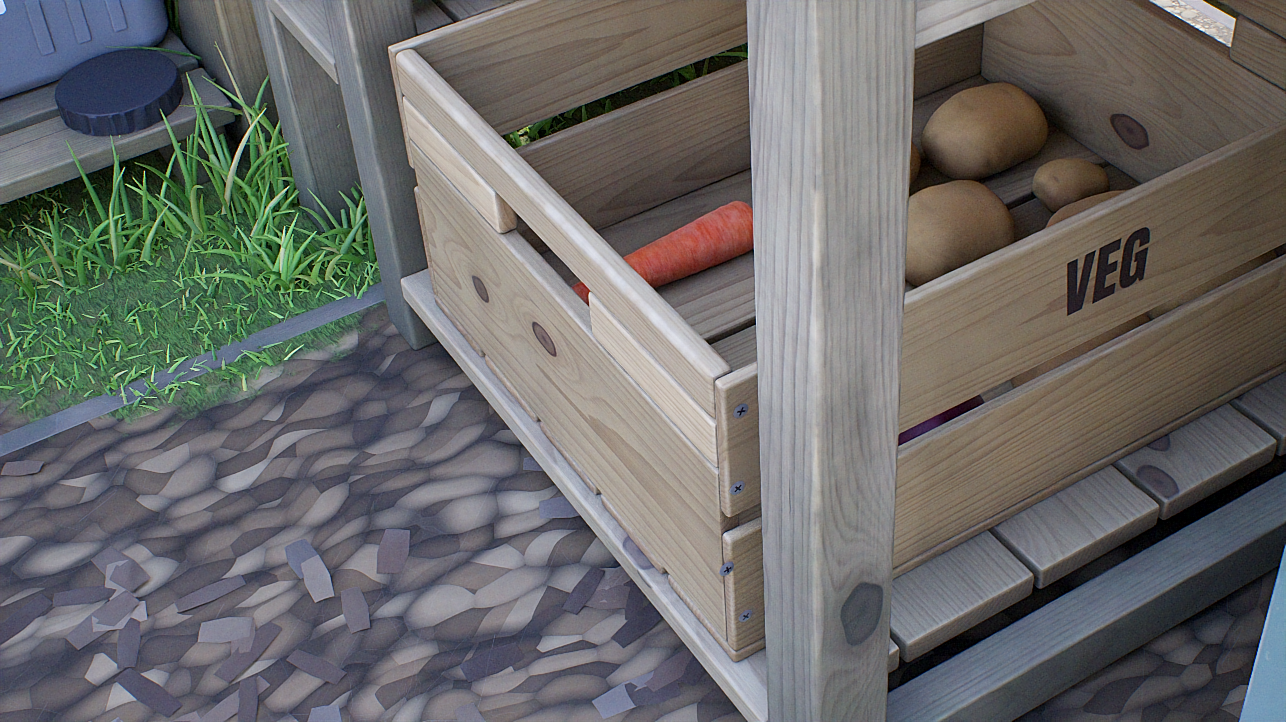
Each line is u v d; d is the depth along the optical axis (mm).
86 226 1382
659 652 1025
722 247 1150
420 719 999
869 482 747
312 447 1175
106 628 1063
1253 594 1030
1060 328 911
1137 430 1013
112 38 1412
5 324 1295
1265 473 1103
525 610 1055
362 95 1100
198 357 1251
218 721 1005
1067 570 978
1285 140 925
